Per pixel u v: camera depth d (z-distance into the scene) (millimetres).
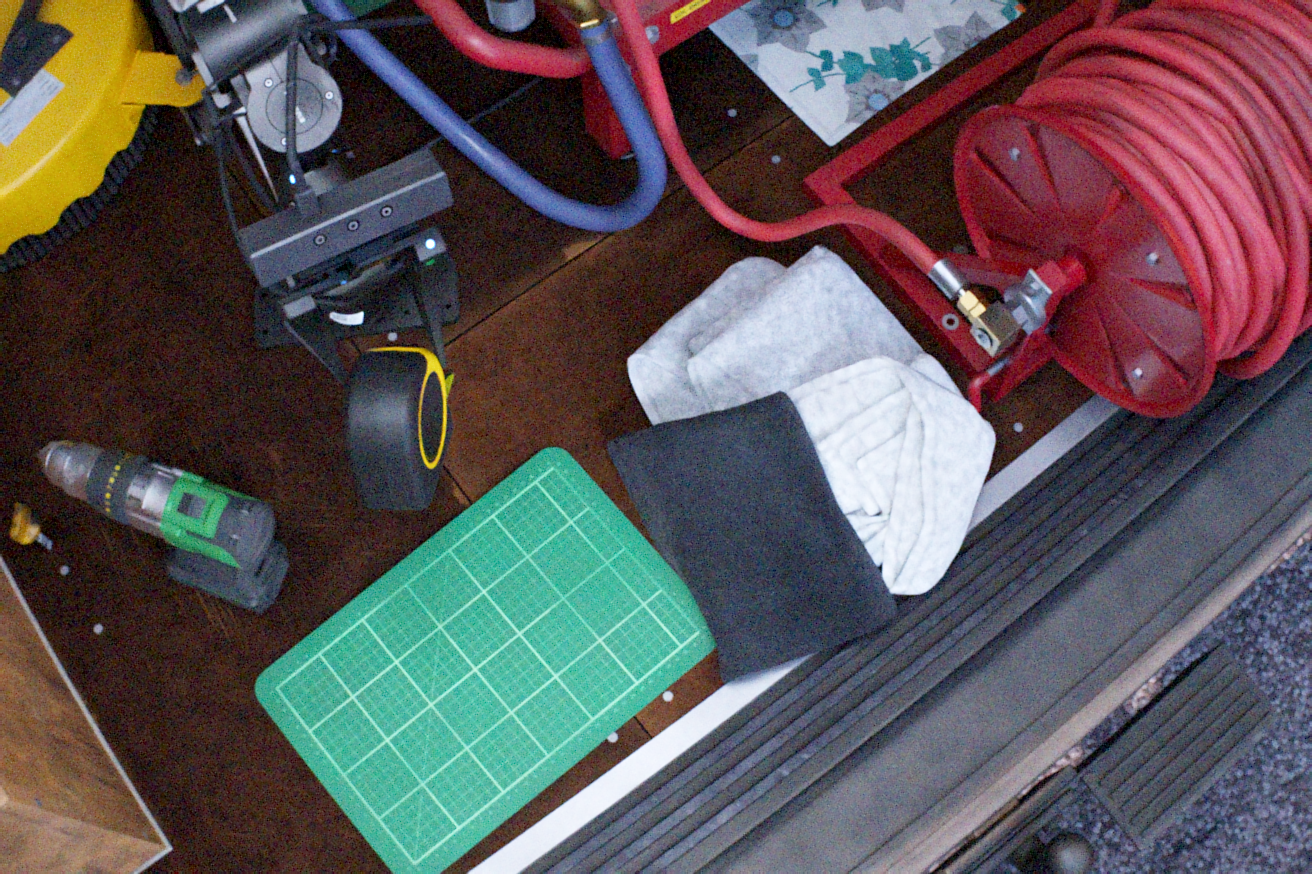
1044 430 1361
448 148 1470
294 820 1233
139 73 1384
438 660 1283
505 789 1243
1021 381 1372
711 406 1333
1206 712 1465
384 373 943
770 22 1523
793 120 1480
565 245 1429
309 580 1311
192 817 1232
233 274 1421
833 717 1285
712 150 1467
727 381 1319
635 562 1315
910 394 1266
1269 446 1442
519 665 1282
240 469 1348
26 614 1290
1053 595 1343
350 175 919
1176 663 1843
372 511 1334
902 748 1338
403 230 906
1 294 1417
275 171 912
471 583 1308
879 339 1331
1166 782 1444
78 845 1063
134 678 1277
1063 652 1368
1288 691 1826
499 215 1441
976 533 1344
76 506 1335
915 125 1450
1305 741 1801
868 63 1505
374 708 1267
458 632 1292
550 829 1232
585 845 1241
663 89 1187
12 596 1280
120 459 1118
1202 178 1075
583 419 1365
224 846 1224
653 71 1162
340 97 846
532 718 1265
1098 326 1230
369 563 1317
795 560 1278
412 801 1238
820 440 1289
